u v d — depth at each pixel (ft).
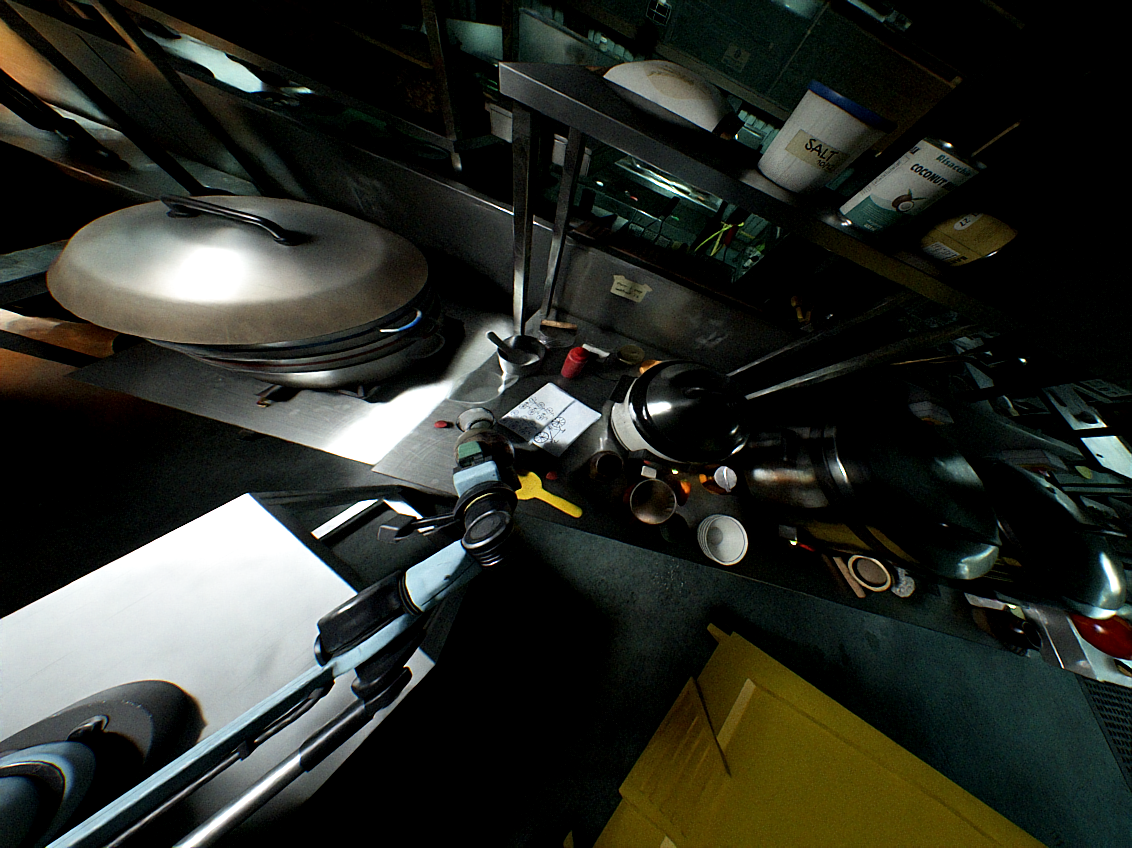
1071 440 6.964
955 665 4.825
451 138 2.089
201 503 3.144
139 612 1.320
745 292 2.794
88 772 0.982
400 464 2.008
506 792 2.733
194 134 2.468
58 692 1.159
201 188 2.273
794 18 10.498
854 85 11.539
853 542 1.944
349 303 1.750
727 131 1.034
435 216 2.569
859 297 2.926
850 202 1.183
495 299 3.538
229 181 2.706
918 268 1.169
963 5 5.110
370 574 3.251
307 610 1.478
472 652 3.166
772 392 2.459
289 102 3.642
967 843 1.598
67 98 2.488
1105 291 1.790
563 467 2.351
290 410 2.405
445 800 2.607
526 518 4.040
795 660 4.116
